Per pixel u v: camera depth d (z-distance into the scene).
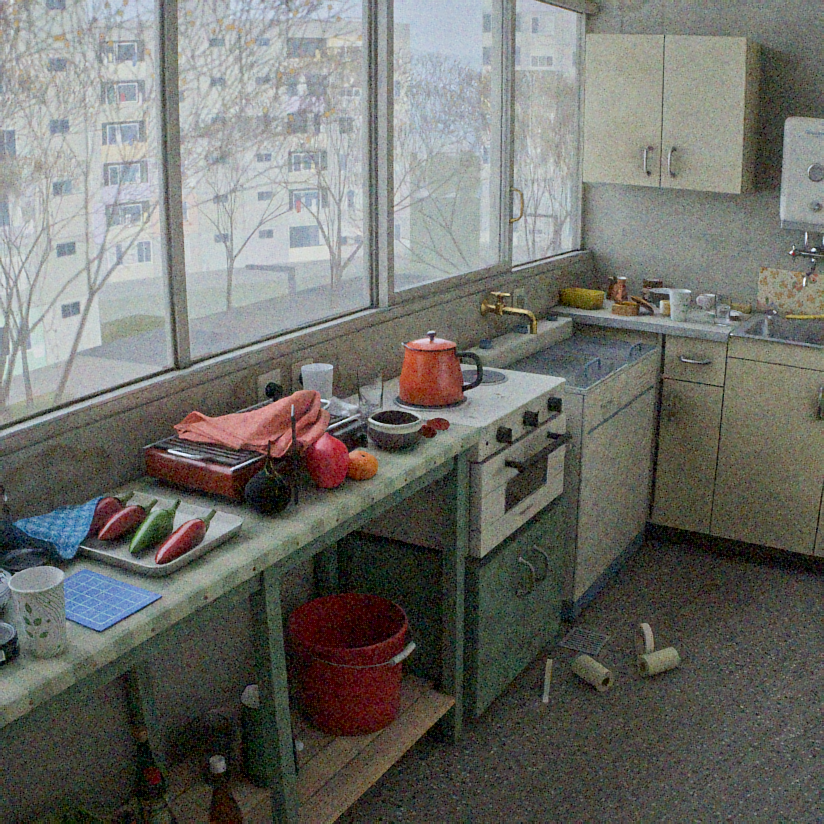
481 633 2.475
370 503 1.887
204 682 2.257
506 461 2.429
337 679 2.240
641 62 3.363
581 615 3.222
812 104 3.356
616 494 3.288
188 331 2.079
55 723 1.845
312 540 1.808
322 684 2.258
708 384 3.435
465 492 2.366
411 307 2.799
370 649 2.213
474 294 3.113
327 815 2.035
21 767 1.775
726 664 2.917
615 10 3.591
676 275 3.849
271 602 1.710
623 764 2.461
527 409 2.515
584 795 2.345
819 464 3.311
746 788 2.348
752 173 3.487
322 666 2.234
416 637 2.561
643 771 2.431
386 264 2.662
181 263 2.016
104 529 1.613
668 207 3.771
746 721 2.628
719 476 3.513
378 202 2.610
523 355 3.217
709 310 3.612
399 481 1.970
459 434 2.209
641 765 2.455
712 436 3.478
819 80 3.311
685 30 3.489
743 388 3.364
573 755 2.502
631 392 3.239
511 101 3.123
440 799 2.334
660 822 2.239
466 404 2.450
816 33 3.253
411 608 2.537
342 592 2.637
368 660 2.230
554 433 2.636
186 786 2.108
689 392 3.469
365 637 2.488
